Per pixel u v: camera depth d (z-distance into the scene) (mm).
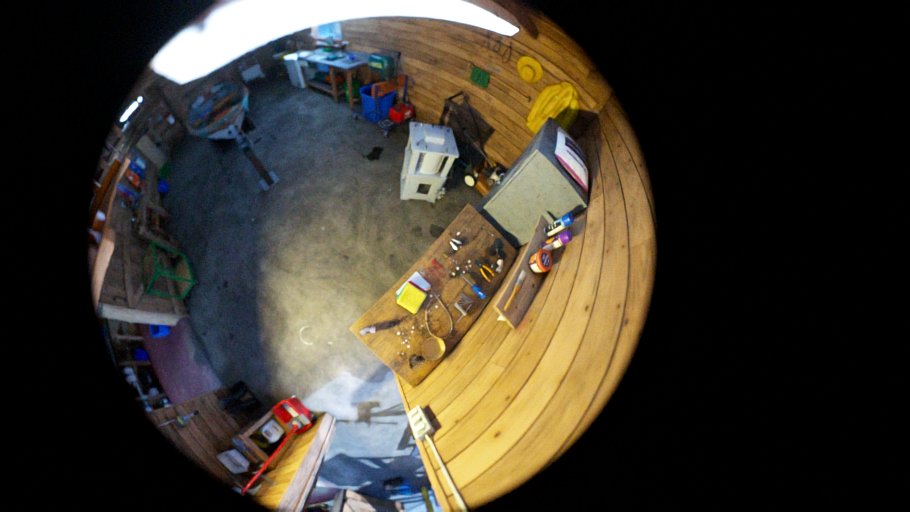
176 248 1968
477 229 1242
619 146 313
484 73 1334
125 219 1168
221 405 1166
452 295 1100
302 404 1520
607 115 427
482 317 1009
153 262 1237
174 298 1663
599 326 227
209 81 2797
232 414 1167
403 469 1171
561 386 226
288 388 1594
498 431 277
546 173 706
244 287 1969
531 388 321
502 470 136
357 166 2501
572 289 452
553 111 1042
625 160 267
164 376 1349
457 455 292
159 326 1491
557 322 425
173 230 2247
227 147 2817
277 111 3096
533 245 761
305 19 121
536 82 993
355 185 2396
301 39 2606
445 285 1121
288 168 2525
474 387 556
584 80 491
